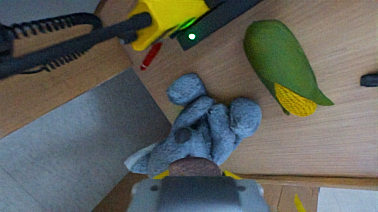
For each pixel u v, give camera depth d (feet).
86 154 2.644
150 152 1.043
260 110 1.033
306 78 0.740
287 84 0.743
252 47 0.743
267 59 0.726
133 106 3.274
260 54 0.732
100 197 2.651
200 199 0.376
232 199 0.376
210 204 0.370
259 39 0.718
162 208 0.367
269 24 0.709
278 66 0.721
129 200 2.221
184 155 0.910
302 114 0.823
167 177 0.437
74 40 0.433
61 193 2.371
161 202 0.373
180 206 0.368
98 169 2.707
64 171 2.437
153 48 1.205
